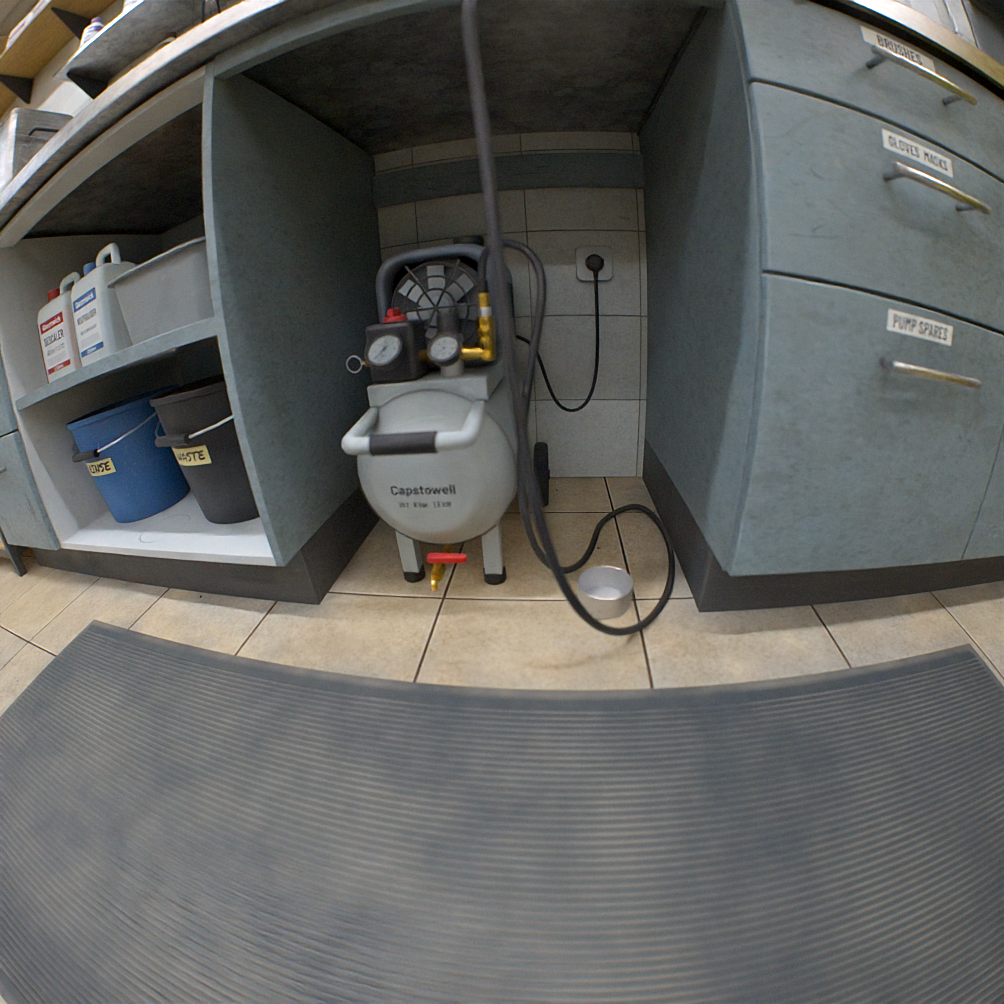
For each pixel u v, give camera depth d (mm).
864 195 271
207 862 275
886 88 194
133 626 611
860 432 390
